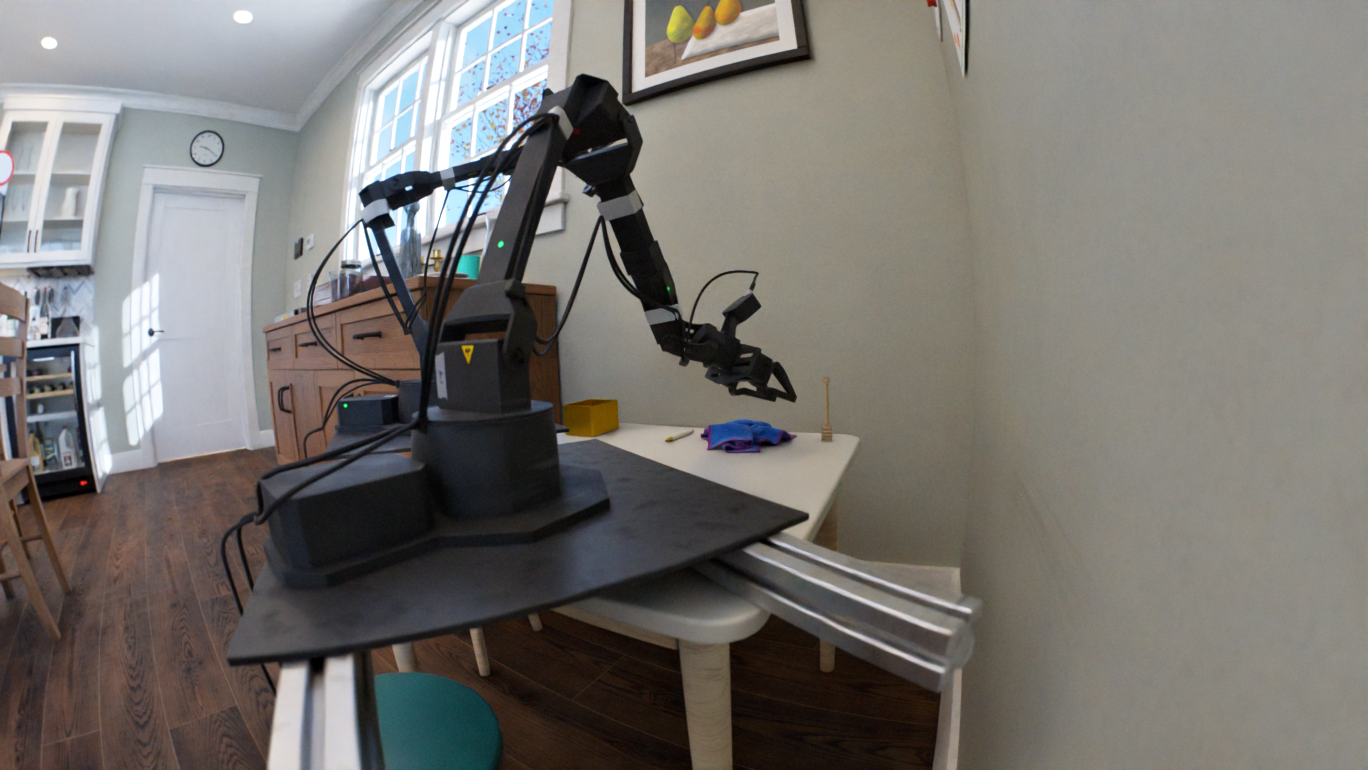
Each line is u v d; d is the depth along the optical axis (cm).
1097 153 17.7
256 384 270.3
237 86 198.7
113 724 25.5
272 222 273.6
